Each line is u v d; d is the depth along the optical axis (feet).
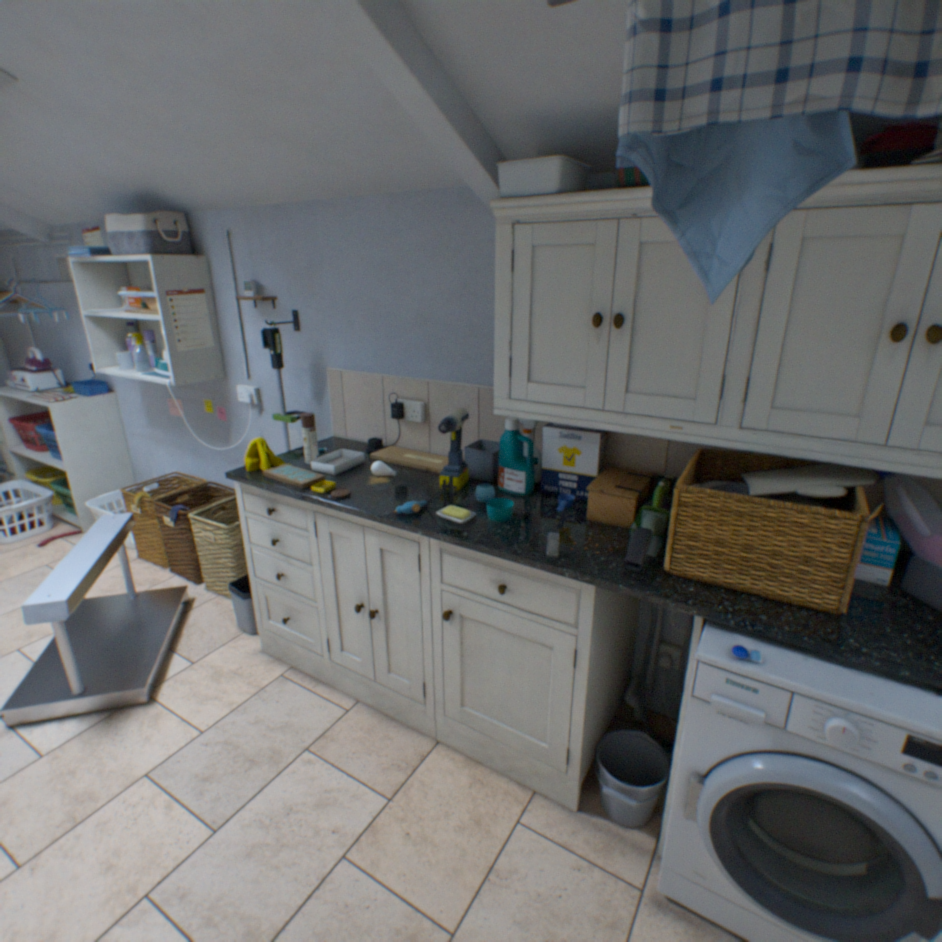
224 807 5.989
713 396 4.746
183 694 7.594
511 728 6.078
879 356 4.062
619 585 4.690
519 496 6.506
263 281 8.815
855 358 4.169
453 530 5.662
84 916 4.981
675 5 1.822
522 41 4.276
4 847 5.590
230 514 10.369
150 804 6.026
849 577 4.112
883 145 3.945
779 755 4.032
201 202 8.748
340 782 6.275
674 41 1.854
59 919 4.959
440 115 4.850
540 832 5.707
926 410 4.009
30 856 5.496
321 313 8.358
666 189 2.424
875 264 3.948
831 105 1.660
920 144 3.845
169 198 8.876
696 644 4.596
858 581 4.703
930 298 3.820
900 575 4.792
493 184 5.761
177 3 4.675
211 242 9.195
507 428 6.425
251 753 6.659
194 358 9.470
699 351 4.731
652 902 5.070
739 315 4.465
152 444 12.153
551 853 5.501
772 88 1.753
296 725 7.066
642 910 5.007
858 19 1.578
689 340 4.748
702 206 2.393
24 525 12.197
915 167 3.600
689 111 1.873
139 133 7.006
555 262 5.167
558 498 6.203
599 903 5.065
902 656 3.791
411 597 6.287
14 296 12.312
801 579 4.315
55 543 11.847
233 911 5.015
